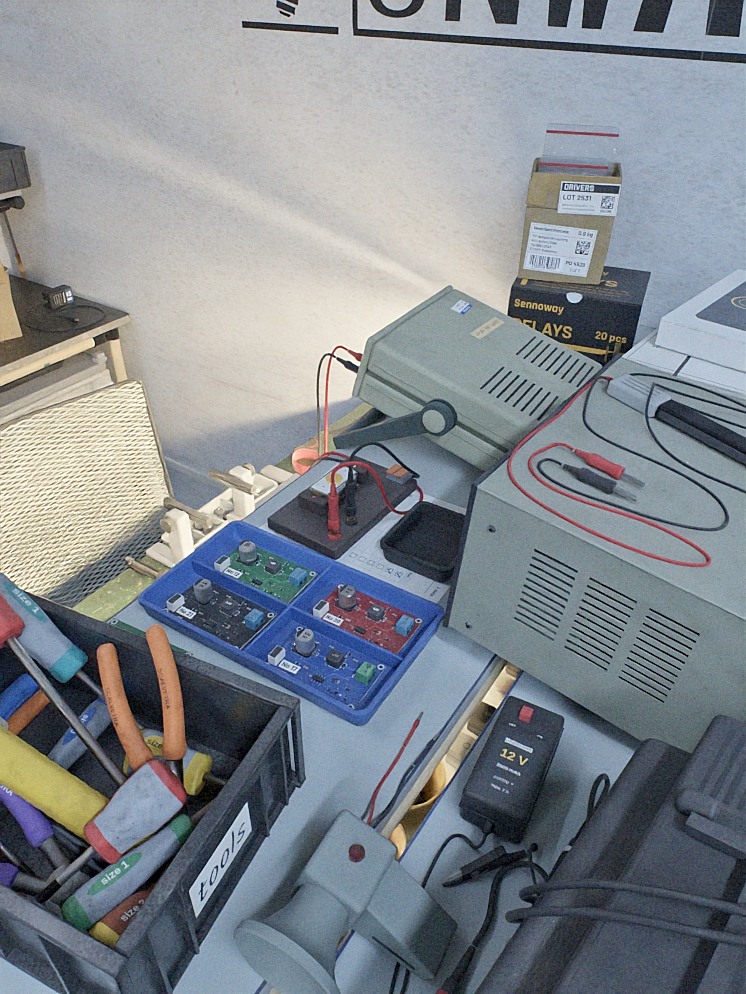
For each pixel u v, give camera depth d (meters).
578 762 0.567
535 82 1.164
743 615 0.454
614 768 0.563
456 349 0.856
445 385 0.803
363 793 0.535
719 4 0.989
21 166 1.870
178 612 0.670
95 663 0.560
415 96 1.283
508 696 0.577
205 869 0.433
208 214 1.685
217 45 1.456
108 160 1.781
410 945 0.433
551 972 0.328
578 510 0.523
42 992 0.430
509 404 0.799
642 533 0.509
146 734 0.521
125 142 1.721
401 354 0.818
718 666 0.482
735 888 0.326
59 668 0.532
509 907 0.480
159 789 0.432
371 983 0.443
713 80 1.034
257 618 0.652
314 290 1.619
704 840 0.344
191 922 0.419
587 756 0.571
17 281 2.151
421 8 1.206
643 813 0.390
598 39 1.088
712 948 0.306
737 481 0.566
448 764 0.841
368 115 1.349
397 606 0.681
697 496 0.547
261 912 0.468
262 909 0.469
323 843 0.444
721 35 1.004
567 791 0.547
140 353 2.082
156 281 1.896
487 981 0.330
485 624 0.599
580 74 1.123
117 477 1.300
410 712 0.593
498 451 0.810
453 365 0.828
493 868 0.497
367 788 0.538
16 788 0.447
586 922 0.345
